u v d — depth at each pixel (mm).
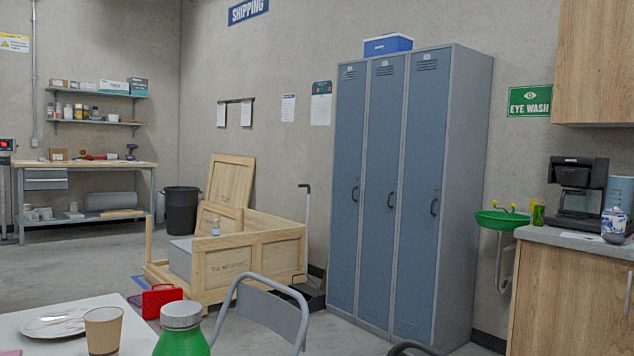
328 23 3590
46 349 930
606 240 1560
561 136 2200
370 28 3222
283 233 3184
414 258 2403
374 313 2647
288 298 3204
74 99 5210
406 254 2446
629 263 1507
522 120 2355
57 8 4990
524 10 2330
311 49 3774
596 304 1591
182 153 6081
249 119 4575
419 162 2362
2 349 919
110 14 5388
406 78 2418
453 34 2676
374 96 2610
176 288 2789
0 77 4689
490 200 2512
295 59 3959
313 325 2772
